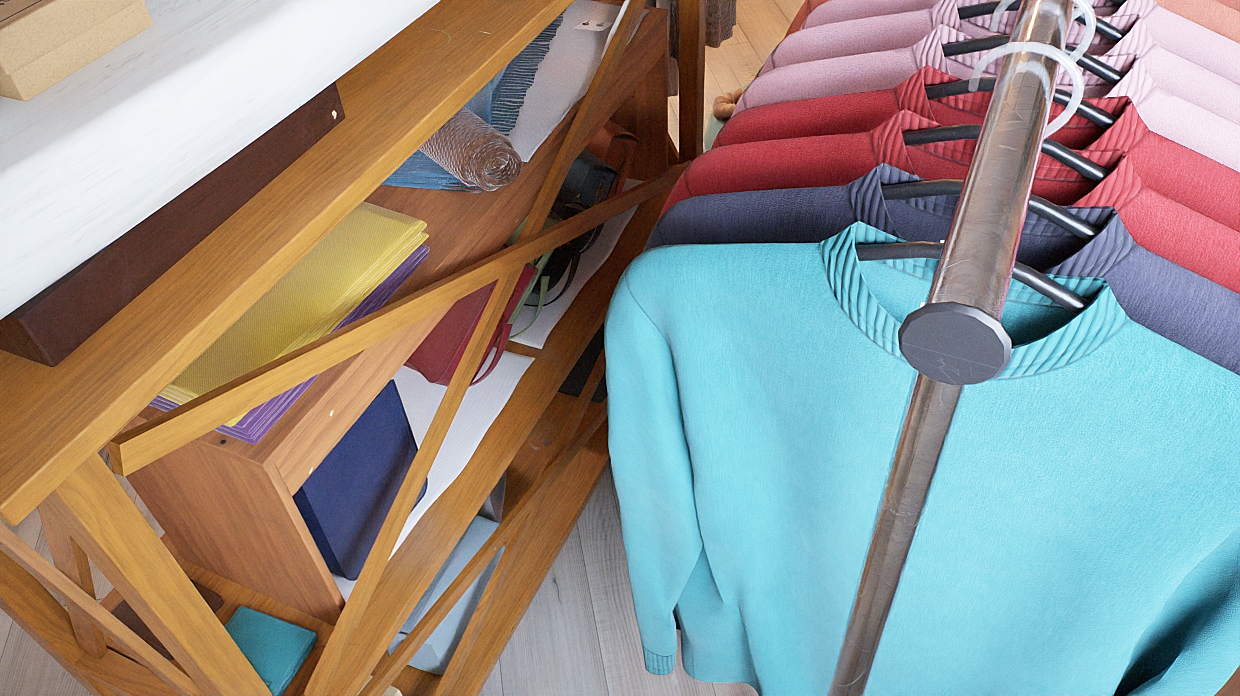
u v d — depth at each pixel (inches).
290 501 37.51
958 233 14.16
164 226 28.14
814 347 24.64
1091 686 28.50
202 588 46.41
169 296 27.86
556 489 68.63
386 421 45.17
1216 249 23.90
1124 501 23.64
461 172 45.94
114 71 24.04
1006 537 26.92
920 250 21.49
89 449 24.47
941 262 13.94
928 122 25.59
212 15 26.19
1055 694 29.58
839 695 25.60
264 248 29.34
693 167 29.58
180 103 23.87
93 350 26.31
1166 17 30.92
